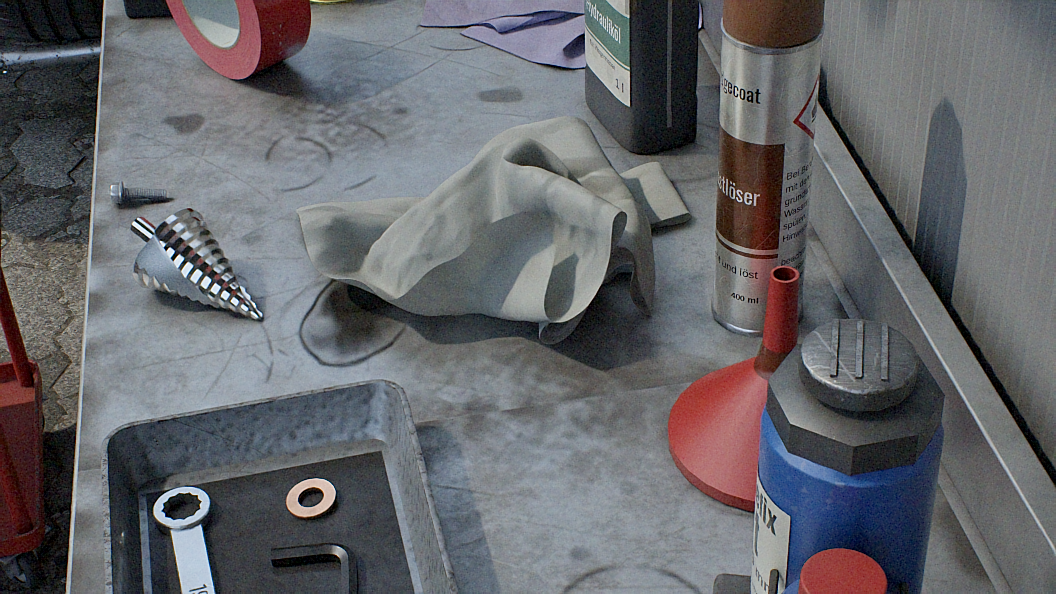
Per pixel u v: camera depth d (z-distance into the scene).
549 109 1.247
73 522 0.919
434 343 1.031
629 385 0.992
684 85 1.170
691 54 1.158
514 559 0.883
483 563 0.882
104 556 0.849
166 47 1.348
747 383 0.912
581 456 0.944
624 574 0.871
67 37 2.767
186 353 1.033
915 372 0.670
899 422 0.667
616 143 1.206
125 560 0.871
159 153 1.220
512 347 1.025
